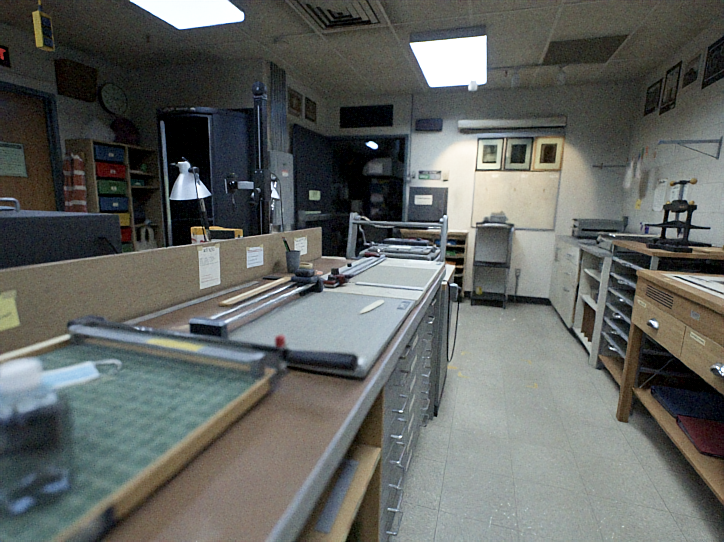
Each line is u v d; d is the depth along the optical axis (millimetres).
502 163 4700
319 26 3043
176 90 4083
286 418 589
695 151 2906
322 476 497
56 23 3116
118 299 1006
